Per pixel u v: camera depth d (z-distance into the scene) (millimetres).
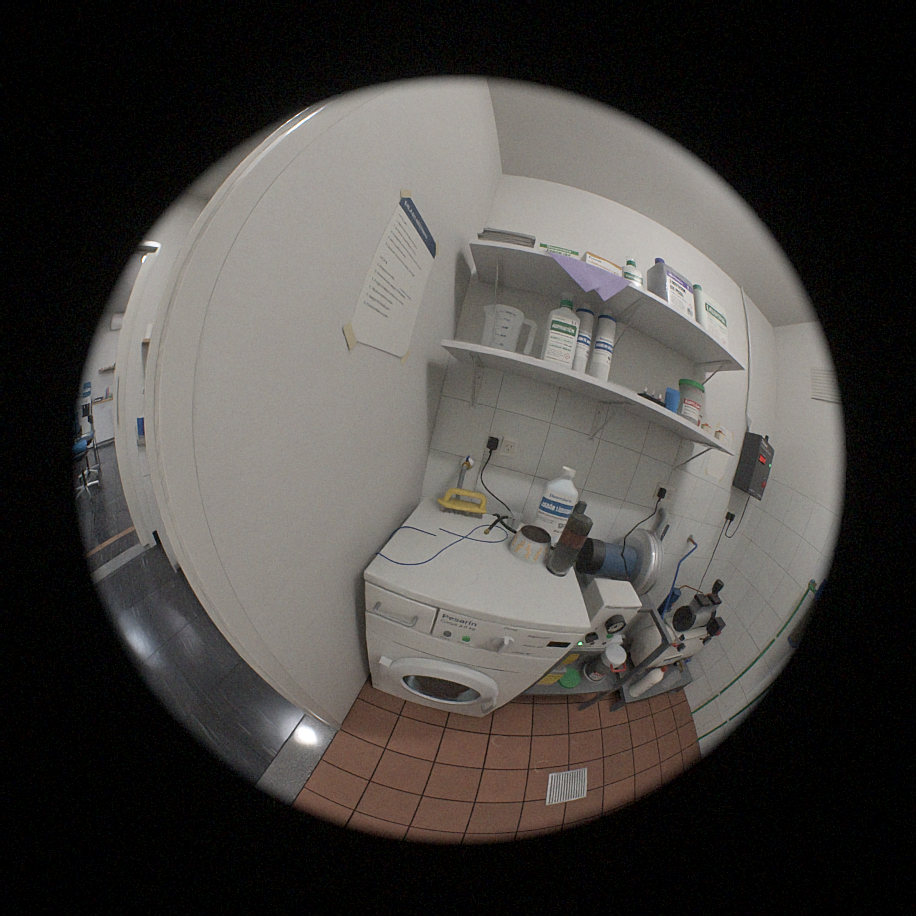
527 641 397
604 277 410
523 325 731
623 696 524
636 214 432
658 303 400
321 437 293
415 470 787
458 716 591
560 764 272
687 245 391
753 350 418
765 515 460
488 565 540
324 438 300
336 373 284
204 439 117
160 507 85
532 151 299
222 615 121
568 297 630
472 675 430
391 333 382
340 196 120
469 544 612
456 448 870
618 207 449
